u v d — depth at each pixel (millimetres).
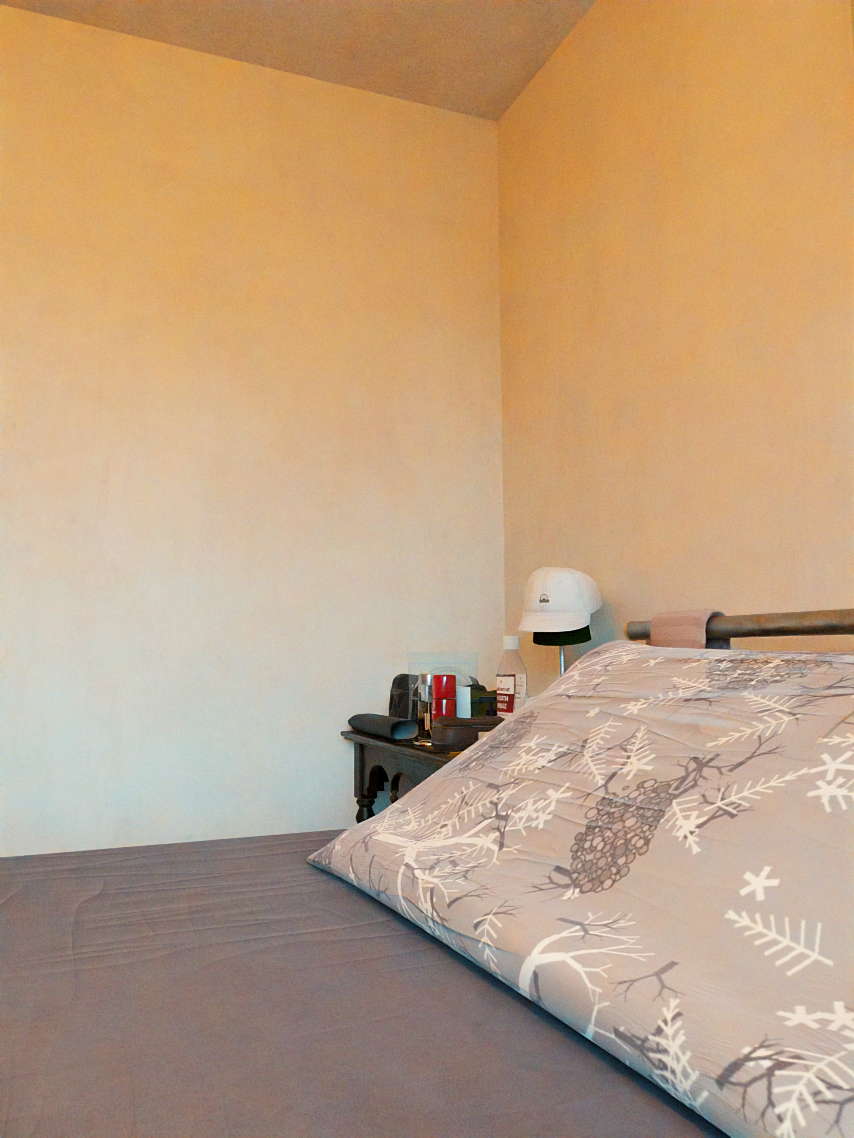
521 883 832
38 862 1274
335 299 2494
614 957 647
